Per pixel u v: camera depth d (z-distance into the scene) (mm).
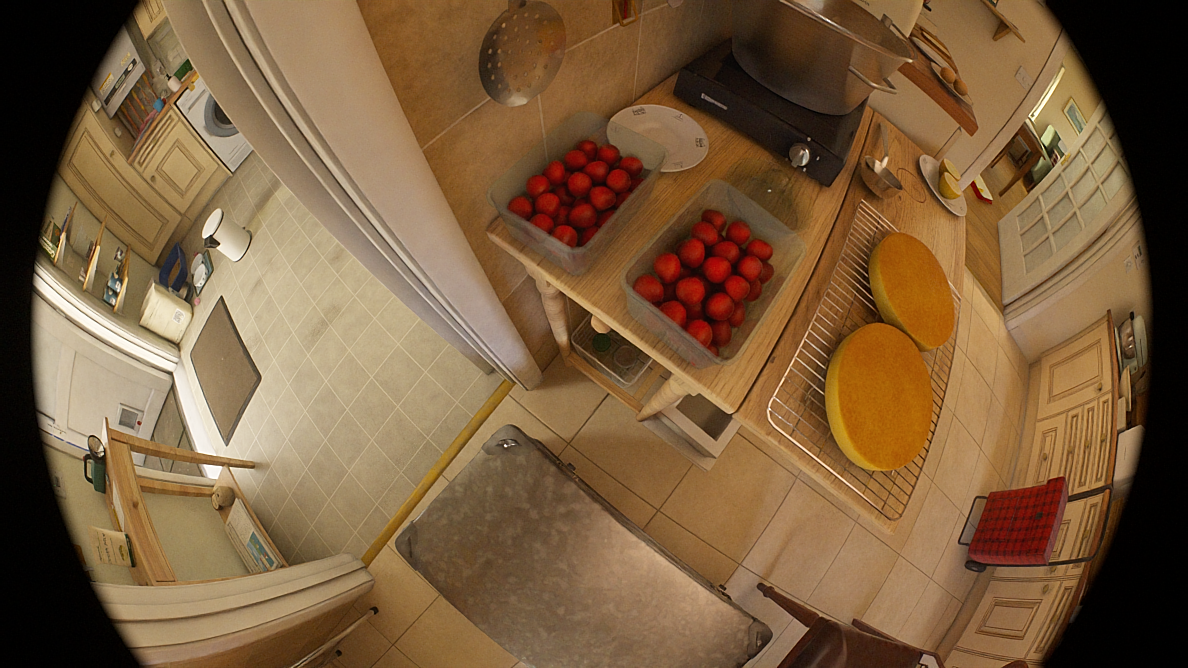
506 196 448
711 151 490
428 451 1070
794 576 930
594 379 1003
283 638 493
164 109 674
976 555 727
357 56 161
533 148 425
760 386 384
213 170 1367
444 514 698
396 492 1024
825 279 426
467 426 1096
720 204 459
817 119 444
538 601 642
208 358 1143
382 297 1235
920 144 562
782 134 454
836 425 337
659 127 495
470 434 1088
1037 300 913
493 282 562
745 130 489
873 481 345
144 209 909
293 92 149
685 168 453
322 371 1145
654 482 1048
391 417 1101
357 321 1206
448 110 281
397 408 1111
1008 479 933
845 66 332
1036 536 398
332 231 377
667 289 388
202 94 924
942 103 432
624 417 1110
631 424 1104
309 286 1255
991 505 799
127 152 555
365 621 859
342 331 1194
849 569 918
